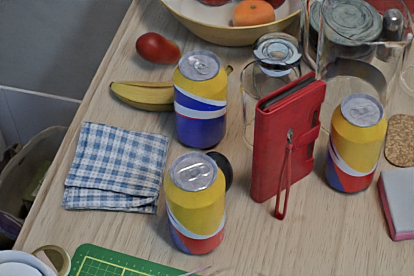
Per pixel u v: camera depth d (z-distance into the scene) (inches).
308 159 34.97
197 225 30.78
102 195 34.50
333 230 33.84
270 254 33.10
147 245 33.48
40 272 27.88
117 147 35.87
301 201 34.89
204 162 30.37
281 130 31.09
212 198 29.80
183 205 29.75
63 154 38.01
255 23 40.01
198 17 42.54
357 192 35.16
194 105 34.00
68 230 34.02
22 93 66.45
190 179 29.77
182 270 32.51
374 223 34.02
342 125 31.85
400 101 38.83
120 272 32.47
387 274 32.29
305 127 32.24
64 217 34.48
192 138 36.00
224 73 34.05
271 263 32.80
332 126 32.50
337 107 32.67
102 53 59.74
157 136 36.65
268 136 30.79
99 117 38.38
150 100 37.62
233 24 41.20
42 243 33.57
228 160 34.07
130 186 34.51
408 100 38.87
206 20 42.36
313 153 36.70
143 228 34.07
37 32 59.73
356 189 34.56
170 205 30.45
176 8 42.10
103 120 38.25
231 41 39.72
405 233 32.80
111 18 56.24
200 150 36.91
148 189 34.38
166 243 33.54
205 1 42.82
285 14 42.46
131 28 42.67
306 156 34.32
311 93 30.52
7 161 62.48
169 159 36.58
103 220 34.36
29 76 64.72
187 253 33.20
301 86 30.67
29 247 33.43
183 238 31.87
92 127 36.26
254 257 33.02
